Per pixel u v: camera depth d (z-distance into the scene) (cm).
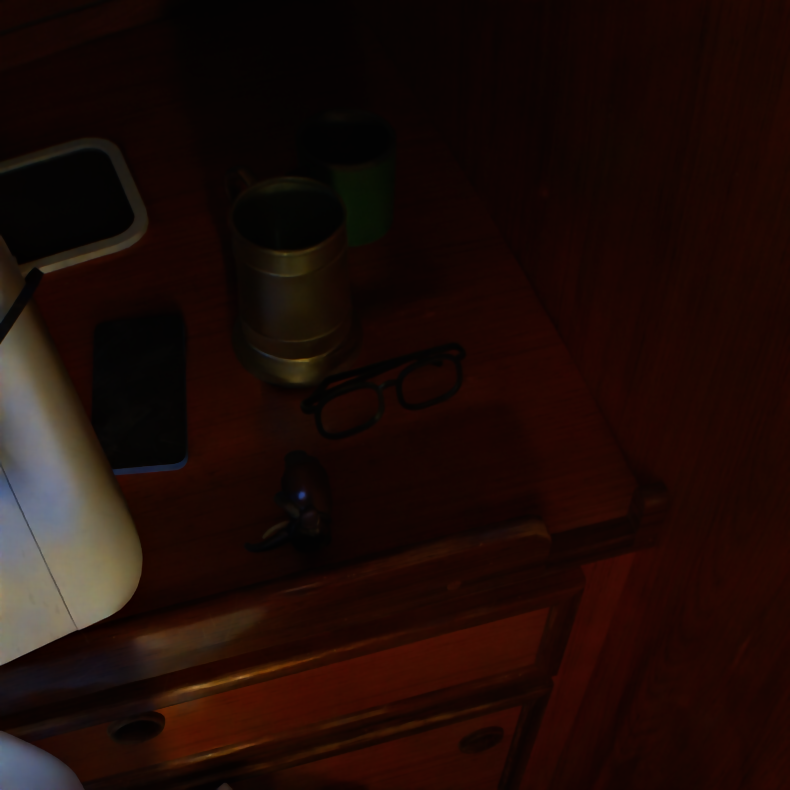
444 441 87.8
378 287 95.6
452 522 84.6
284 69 110.8
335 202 83.0
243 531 86.9
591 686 106.7
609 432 86.1
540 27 73.8
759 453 63.9
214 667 88.0
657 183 65.8
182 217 102.6
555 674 99.0
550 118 78.1
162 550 87.2
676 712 87.3
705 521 74.0
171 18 118.2
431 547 79.4
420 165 101.7
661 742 91.9
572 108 73.9
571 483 84.6
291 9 115.7
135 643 80.9
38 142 110.6
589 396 87.8
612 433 86.0
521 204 89.7
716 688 78.7
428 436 88.2
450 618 86.9
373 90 107.5
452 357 86.7
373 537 85.0
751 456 65.1
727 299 62.2
